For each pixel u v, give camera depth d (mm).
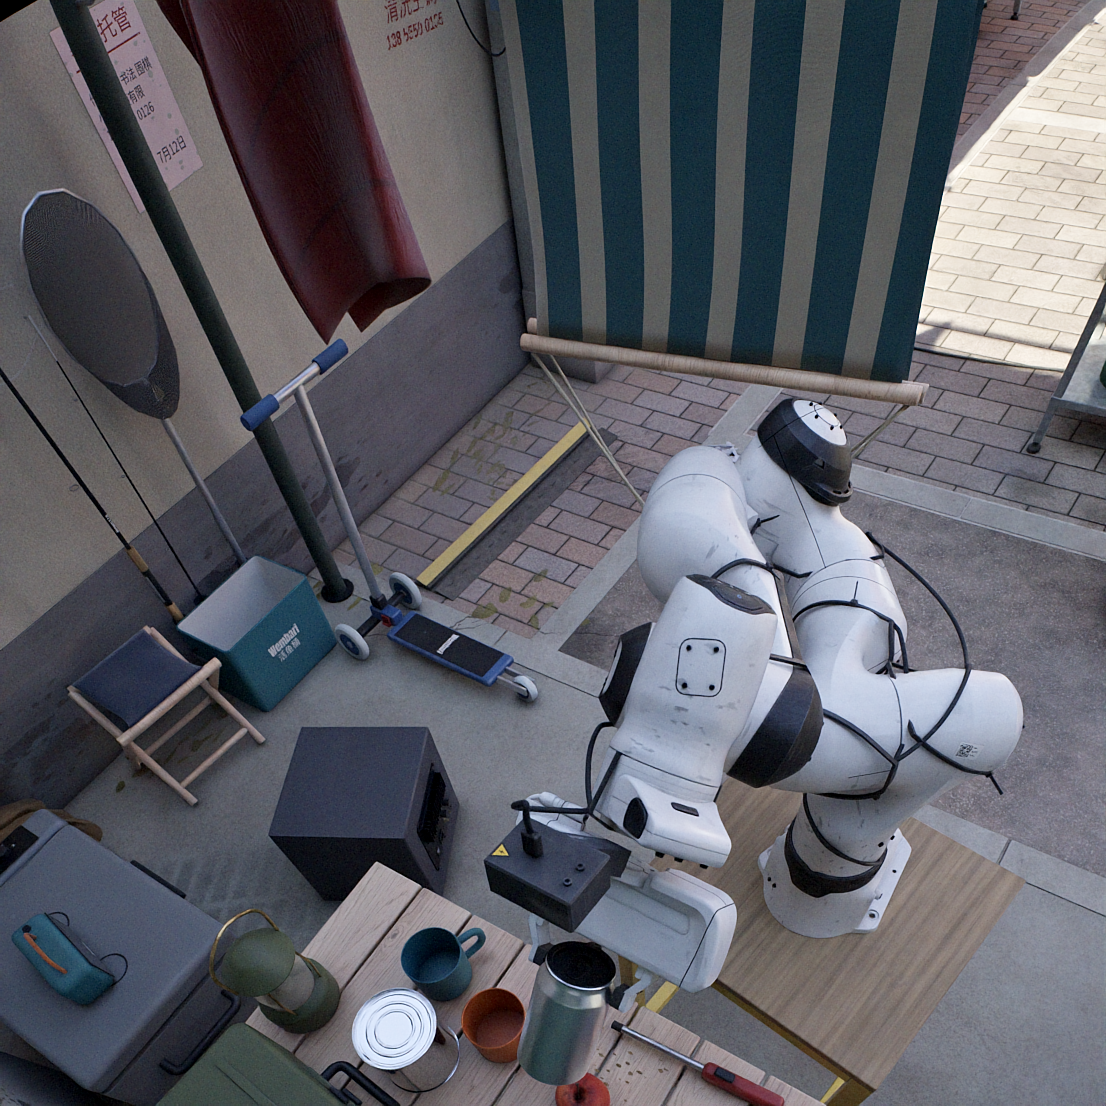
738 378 1168
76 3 1273
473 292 2489
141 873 1504
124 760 2199
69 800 2147
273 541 2301
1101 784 1844
